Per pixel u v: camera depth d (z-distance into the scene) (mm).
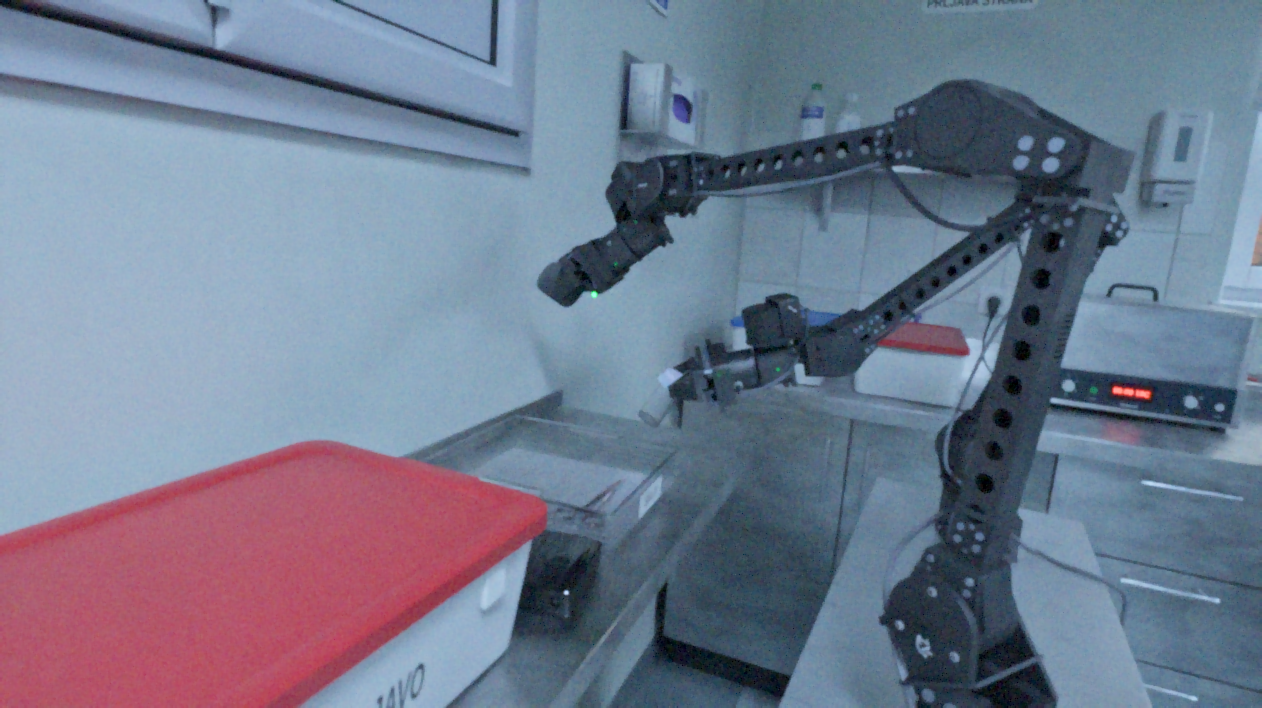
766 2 2188
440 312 878
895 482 1270
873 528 1064
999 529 528
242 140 595
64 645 334
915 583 550
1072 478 1489
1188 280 1848
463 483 553
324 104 656
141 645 338
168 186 542
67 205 480
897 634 565
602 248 921
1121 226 933
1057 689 707
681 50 1561
